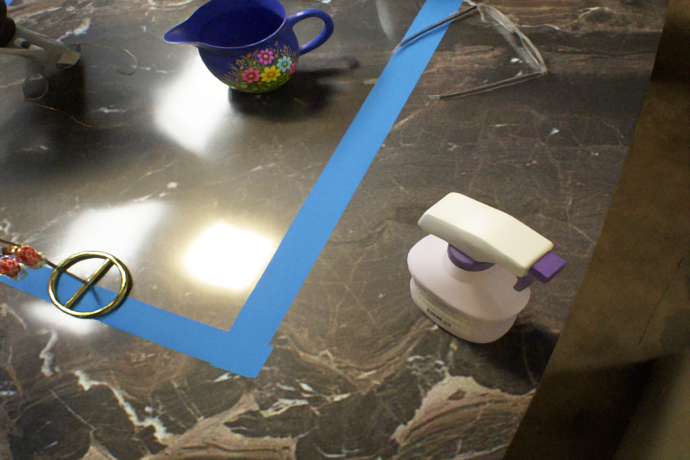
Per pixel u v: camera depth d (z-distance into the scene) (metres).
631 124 0.722
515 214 0.690
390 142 0.740
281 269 0.688
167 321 0.675
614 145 0.713
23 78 0.839
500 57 0.776
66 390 0.652
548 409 1.395
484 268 0.464
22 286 0.707
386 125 0.749
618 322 1.462
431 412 0.612
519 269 0.397
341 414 0.619
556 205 0.689
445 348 0.638
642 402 1.331
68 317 0.687
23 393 0.654
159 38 0.841
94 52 0.843
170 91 0.800
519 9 0.807
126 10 0.872
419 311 0.656
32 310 0.694
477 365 0.627
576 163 0.708
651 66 0.754
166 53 0.828
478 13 0.809
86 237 0.726
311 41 0.765
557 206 0.689
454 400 0.615
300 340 0.655
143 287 0.694
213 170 0.746
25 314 0.693
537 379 0.615
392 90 0.769
